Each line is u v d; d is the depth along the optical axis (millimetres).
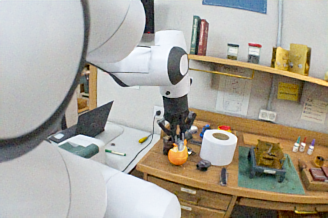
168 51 396
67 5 55
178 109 542
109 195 269
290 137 1050
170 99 531
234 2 1013
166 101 542
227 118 1177
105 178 293
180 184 734
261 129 1113
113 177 300
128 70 421
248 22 1019
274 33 976
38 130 59
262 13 972
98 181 198
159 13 1194
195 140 994
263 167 651
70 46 62
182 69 424
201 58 922
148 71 407
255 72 1077
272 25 968
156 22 1216
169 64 391
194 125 1158
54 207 117
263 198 588
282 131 1064
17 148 51
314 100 963
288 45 960
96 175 203
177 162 722
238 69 1110
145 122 1417
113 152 1062
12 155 51
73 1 59
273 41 991
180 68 412
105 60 227
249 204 642
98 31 164
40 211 102
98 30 163
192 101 1259
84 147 798
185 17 1145
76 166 173
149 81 425
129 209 252
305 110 1000
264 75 1061
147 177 778
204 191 698
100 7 146
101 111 1160
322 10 800
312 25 861
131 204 257
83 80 2922
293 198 544
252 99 1120
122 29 186
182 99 535
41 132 61
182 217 726
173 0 1141
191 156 831
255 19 998
